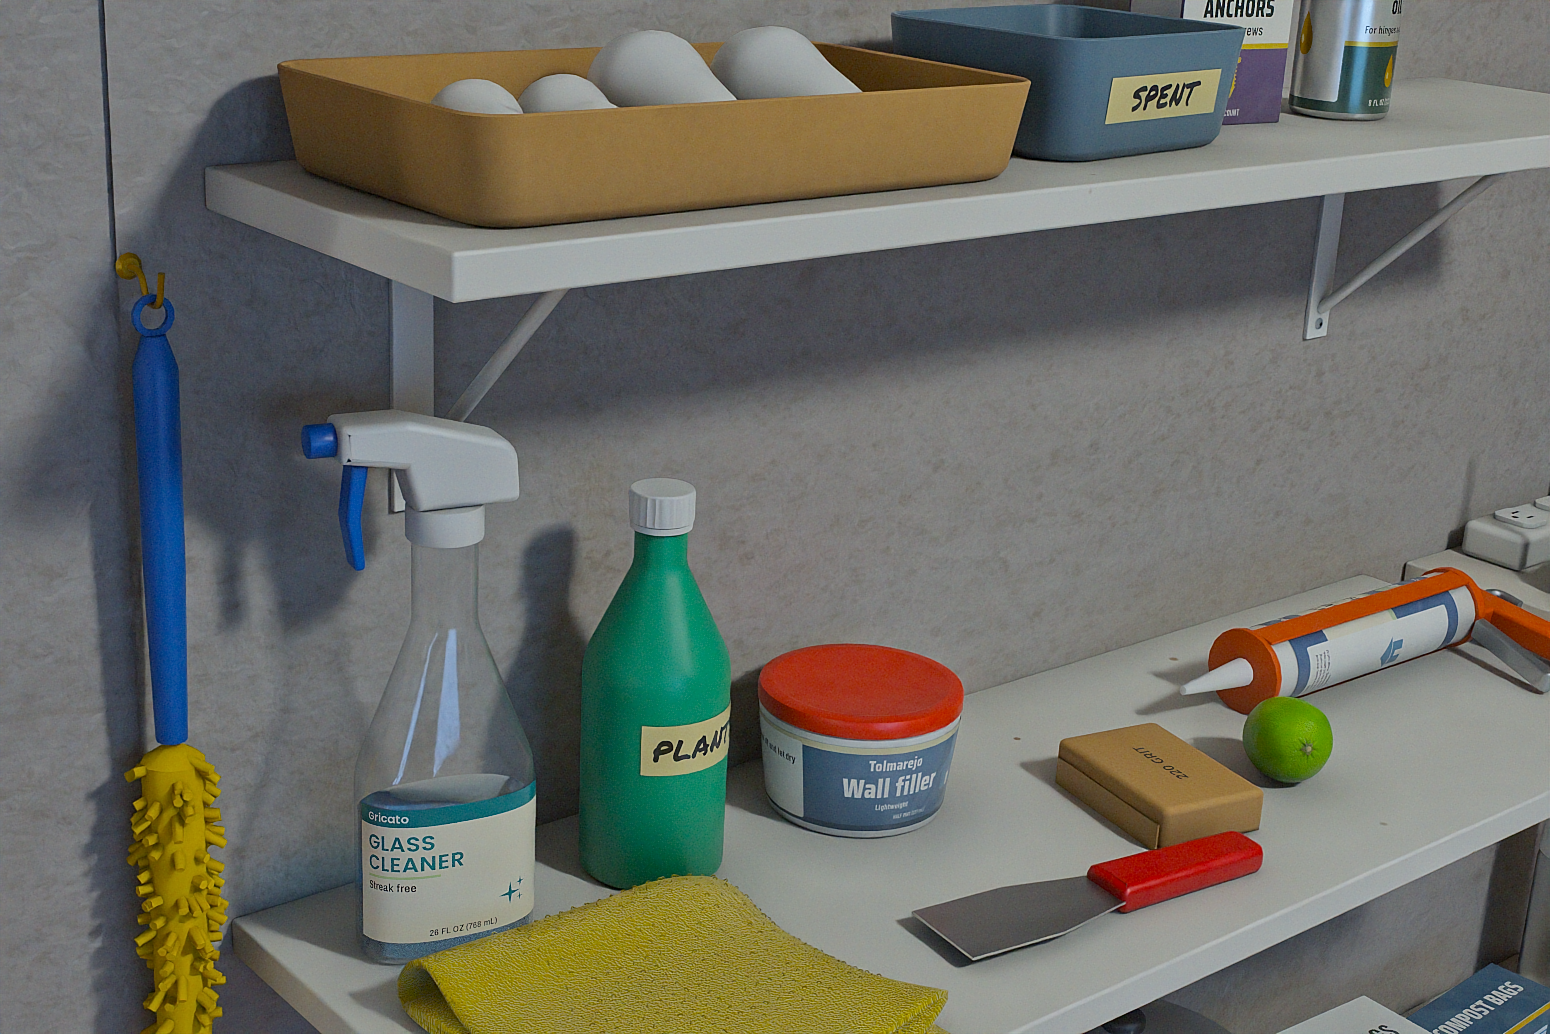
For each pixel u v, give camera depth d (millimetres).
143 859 971
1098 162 1042
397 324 996
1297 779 1215
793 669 1176
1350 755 1274
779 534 1195
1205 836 1151
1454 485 1633
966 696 1331
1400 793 1227
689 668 1041
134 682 968
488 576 1074
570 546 1102
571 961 972
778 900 1074
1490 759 1278
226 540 974
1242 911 1086
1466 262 1560
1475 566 1611
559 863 1100
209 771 955
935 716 1126
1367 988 1762
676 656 1039
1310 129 1189
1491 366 1620
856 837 1141
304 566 1004
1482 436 1640
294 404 977
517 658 1100
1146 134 1059
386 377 1004
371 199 862
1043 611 1361
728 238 853
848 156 906
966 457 1275
